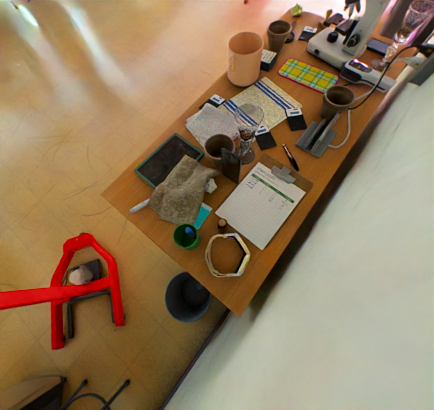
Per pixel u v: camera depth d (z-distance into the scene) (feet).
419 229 0.749
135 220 2.325
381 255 0.850
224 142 2.358
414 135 1.361
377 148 1.974
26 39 8.065
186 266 2.103
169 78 6.701
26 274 4.683
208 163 2.532
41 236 4.996
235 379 1.409
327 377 0.687
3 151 6.060
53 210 5.232
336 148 2.484
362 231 1.141
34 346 4.140
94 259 4.700
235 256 2.105
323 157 2.452
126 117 6.212
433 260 0.612
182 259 2.131
